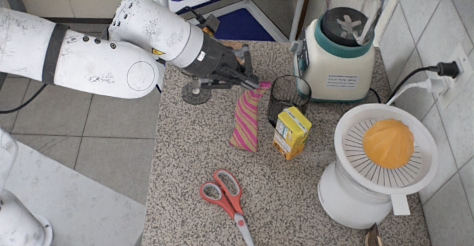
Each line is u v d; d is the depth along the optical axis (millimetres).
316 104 944
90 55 529
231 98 941
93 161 1835
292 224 774
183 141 869
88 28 2325
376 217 732
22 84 2068
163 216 771
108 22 2341
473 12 651
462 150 675
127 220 946
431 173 629
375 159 633
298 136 788
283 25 2414
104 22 2341
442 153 739
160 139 869
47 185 985
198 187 809
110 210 958
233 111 921
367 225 748
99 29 2324
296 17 1912
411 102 871
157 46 637
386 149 615
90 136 1910
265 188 815
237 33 2148
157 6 623
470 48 659
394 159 617
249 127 852
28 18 527
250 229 765
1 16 501
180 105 923
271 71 995
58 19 2319
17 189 974
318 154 866
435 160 643
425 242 763
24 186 980
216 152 857
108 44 542
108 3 2144
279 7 2507
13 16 514
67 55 521
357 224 745
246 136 853
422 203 805
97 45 534
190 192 802
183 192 801
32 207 950
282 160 854
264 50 1035
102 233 925
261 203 796
